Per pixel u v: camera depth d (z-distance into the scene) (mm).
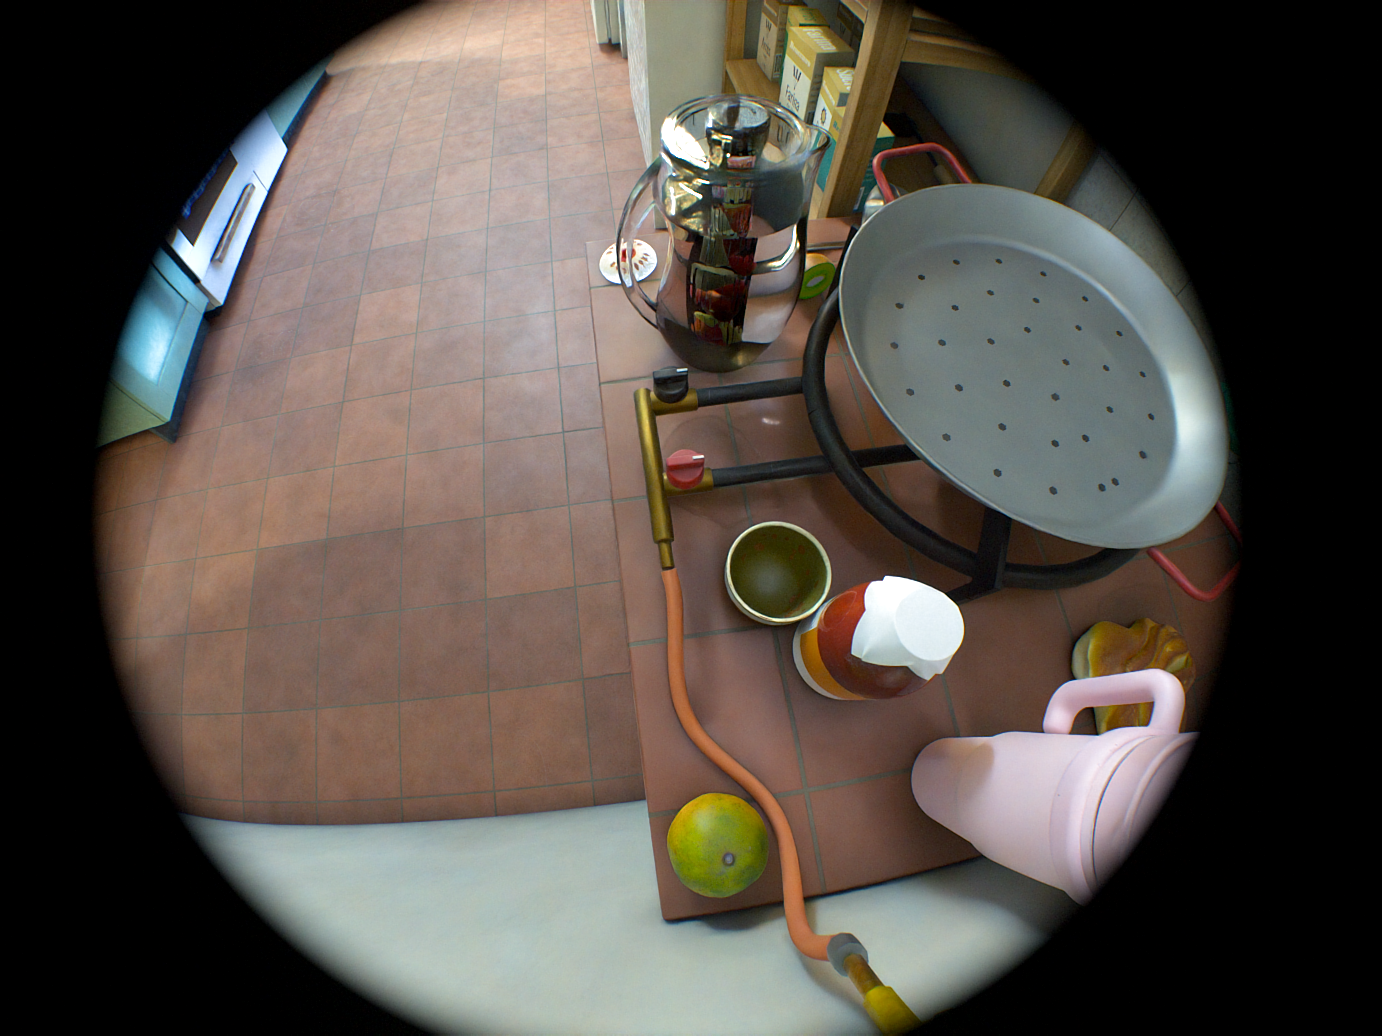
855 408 554
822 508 513
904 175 844
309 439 1251
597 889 492
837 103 721
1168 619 459
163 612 1091
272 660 1050
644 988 290
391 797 950
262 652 1056
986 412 404
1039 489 378
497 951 361
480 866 610
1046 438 394
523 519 1158
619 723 998
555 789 956
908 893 367
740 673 458
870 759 428
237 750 978
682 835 366
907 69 959
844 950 221
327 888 521
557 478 1193
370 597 1099
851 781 422
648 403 483
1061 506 373
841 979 265
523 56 1926
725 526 508
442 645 1059
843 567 491
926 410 405
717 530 507
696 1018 248
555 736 991
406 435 1245
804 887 393
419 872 594
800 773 426
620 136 1662
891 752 430
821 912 367
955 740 394
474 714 1008
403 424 1257
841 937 230
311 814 935
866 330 435
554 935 387
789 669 458
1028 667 451
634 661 464
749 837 360
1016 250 473
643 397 485
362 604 1094
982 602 474
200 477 1223
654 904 436
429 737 993
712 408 558
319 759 975
